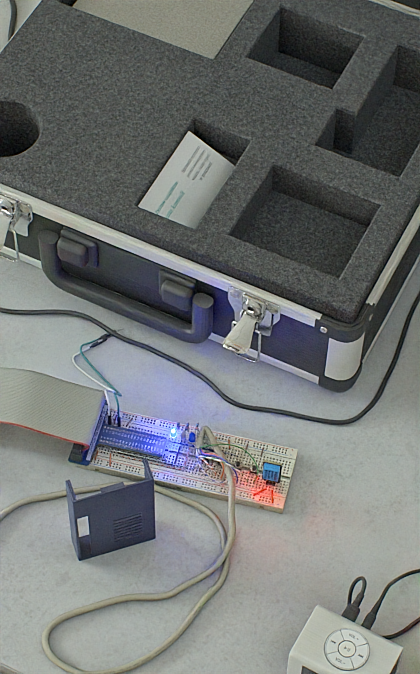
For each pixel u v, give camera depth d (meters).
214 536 1.289
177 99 1.398
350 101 1.400
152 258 1.330
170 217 1.349
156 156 1.362
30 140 1.428
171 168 1.366
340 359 1.317
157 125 1.381
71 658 1.230
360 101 1.400
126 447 1.318
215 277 1.310
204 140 1.403
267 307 1.305
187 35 1.451
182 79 1.411
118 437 1.323
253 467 1.308
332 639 1.187
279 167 1.362
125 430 1.327
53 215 1.349
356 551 1.284
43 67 1.416
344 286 1.290
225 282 1.308
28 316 1.404
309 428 1.346
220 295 1.328
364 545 1.287
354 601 1.221
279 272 1.297
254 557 1.280
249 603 1.258
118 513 1.236
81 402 1.315
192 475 1.309
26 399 1.309
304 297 1.288
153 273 1.343
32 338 1.392
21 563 1.274
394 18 1.456
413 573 1.271
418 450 1.336
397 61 1.456
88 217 1.342
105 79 1.410
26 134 1.425
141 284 1.368
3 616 1.249
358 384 1.371
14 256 1.425
